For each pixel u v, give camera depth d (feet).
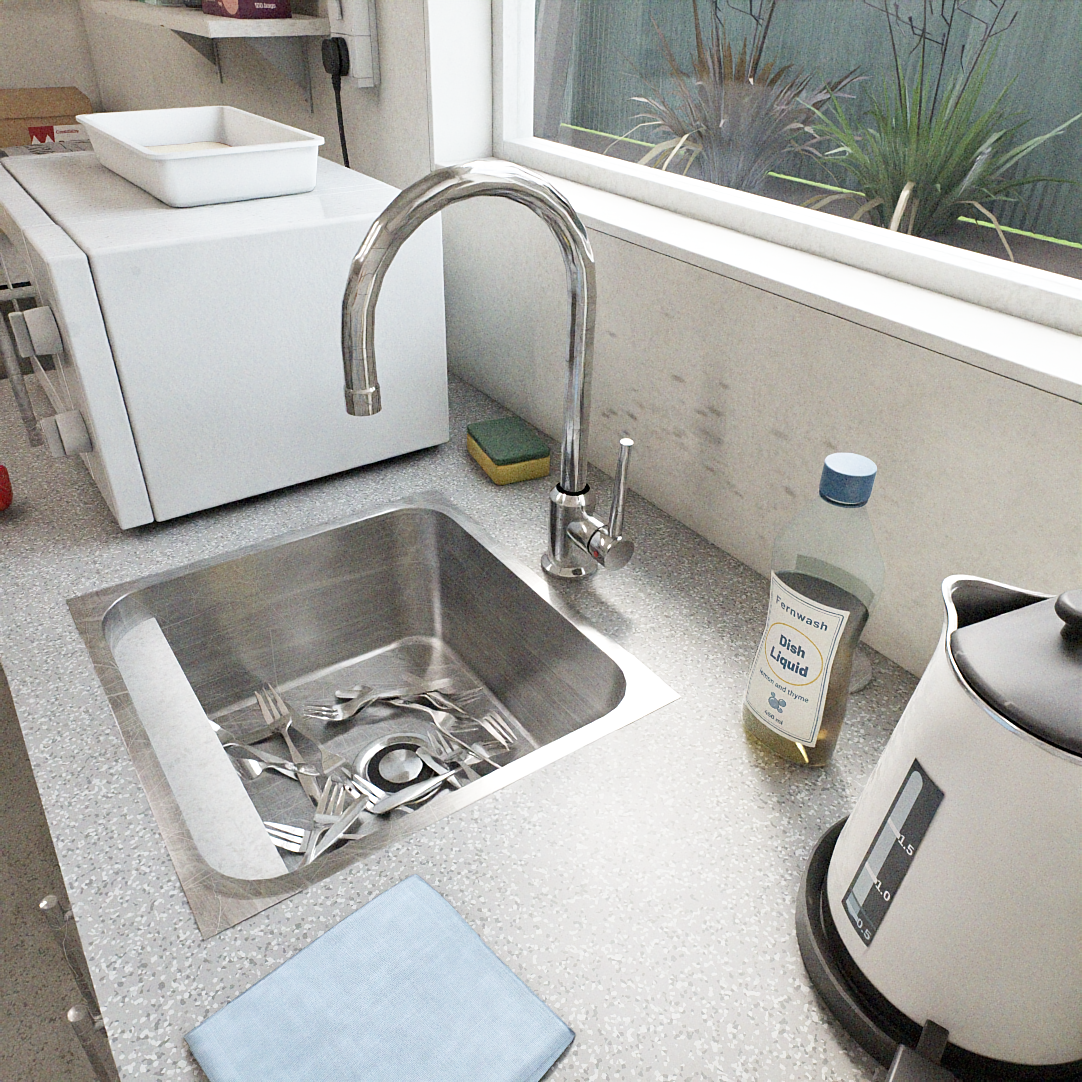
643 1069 1.480
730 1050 1.509
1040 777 1.185
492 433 3.224
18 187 2.959
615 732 2.128
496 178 1.930
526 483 3.134
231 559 2.703
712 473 2.745
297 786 2.643
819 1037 1.530
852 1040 1.527
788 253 2.528
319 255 2.683
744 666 2.337
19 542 2.763
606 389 3.066
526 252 3.218
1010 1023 1.356
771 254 2.516
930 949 1.383
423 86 3.459
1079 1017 1.337
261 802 2.590
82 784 1.965
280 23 3.788
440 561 3.050
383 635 3.157
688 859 1.830
